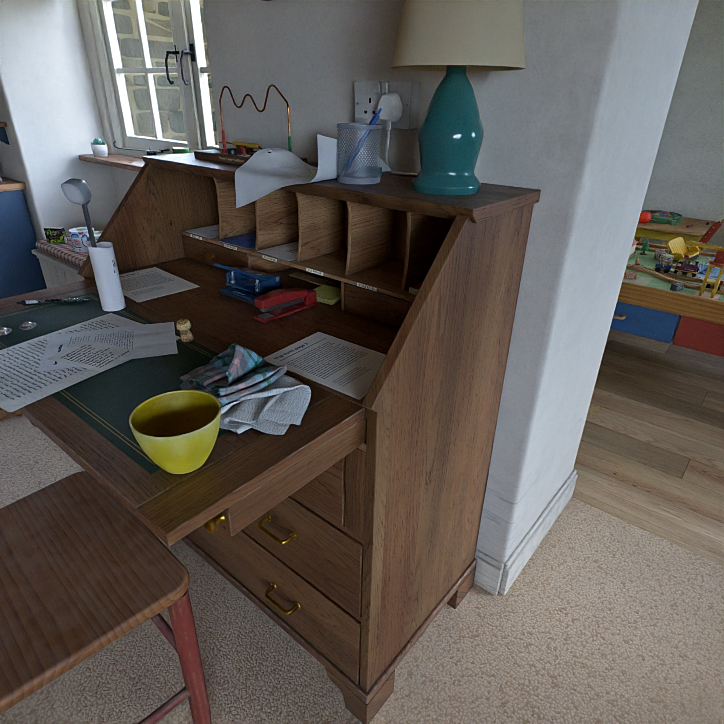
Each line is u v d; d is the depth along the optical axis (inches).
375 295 39.49
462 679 45.70
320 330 38.69
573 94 33.50
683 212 131.55
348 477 32.64
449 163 32.90
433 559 43.31
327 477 33.95
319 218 45.21
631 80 36.02
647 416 84.26
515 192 34.84
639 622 51.08
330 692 44.50
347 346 36.22
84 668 46.09
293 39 46.29
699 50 119.21
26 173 95.70
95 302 42.89
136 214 49.94
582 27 31.98
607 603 52.88
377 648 39.63
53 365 32.87
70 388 30.52
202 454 23.31
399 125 40.94
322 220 45.58
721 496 67.59
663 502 66.31
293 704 43.60
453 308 31.98
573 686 45.41
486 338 37.51
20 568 34.07
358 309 41.18
